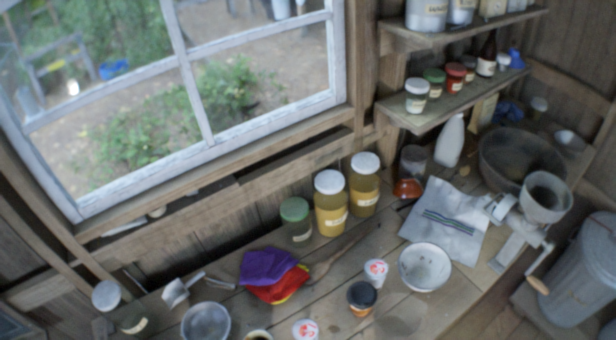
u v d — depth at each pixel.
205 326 0.869
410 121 0.944
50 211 0.624
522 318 1.505
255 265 1.005
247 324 0.870
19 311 0.677
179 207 0.860
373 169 0.984
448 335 1.527
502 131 1.280
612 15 0.968
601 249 1.060
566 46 1.281
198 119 0.788
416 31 0.774
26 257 0.718
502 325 1.504
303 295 0.936
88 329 1.016
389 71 1.052
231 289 0.963
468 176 1.232
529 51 1.457
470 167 1.268
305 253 1.049
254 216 1.175
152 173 0.793
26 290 0.674
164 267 1.066
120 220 0.755
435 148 1.286
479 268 0.930
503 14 0.889
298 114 0.955
